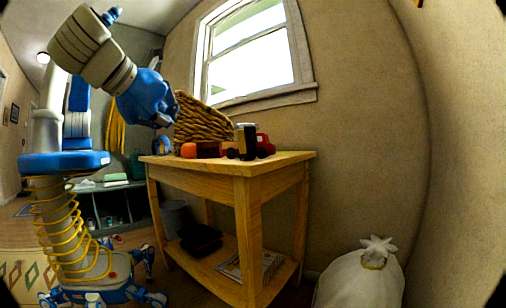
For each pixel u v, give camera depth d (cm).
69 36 6.4
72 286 15.8
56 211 22.1
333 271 37.9
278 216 79.5
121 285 30.8
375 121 51.8
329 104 63.4
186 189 48.2
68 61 7.9
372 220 51.3
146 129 166.8
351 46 54.4
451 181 20.8
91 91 108.0
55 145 28.7
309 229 69.0
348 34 54.2
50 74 21.9
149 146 169.8
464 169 15.0
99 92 116.2
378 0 40.2
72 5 48.1
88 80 11.9
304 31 65.7
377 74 49.3
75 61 8.8
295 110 73.2
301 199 63.2
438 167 29.6
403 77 42.1
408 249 38.0
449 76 17.9
